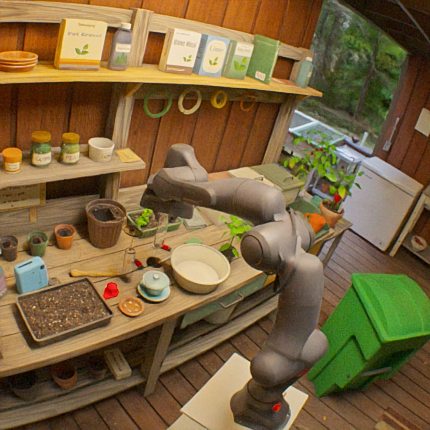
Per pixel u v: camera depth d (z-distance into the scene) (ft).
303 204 6.732
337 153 12.898
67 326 2.999
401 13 6.544
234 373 3.455
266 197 2.690
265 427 2.776
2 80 2.602
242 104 5.714
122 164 4.108
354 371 4.904
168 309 3.826
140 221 4.780
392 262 11.096
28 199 3.968
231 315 6.527
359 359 4.910
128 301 3.747
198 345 5.648
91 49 3.241
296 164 15.122
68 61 3.153
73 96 3.972
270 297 7.616
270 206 2.673
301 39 6.338
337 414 5.266
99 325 3.278
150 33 4.235
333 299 8.723
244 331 7.136
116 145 4.420
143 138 5.054
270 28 5.625
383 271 10.472
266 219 2.704
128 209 5.338
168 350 5.389
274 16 5.535
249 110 6.352
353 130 42.388
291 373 2.356
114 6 3.703
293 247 2.543
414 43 9.617
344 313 5.708
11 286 3.338
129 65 3.956
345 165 13.992
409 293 5.219
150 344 4.359
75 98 4.004
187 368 5.895
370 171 11.636
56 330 2.924
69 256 4.130
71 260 4.078
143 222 4.890
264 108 6.619
